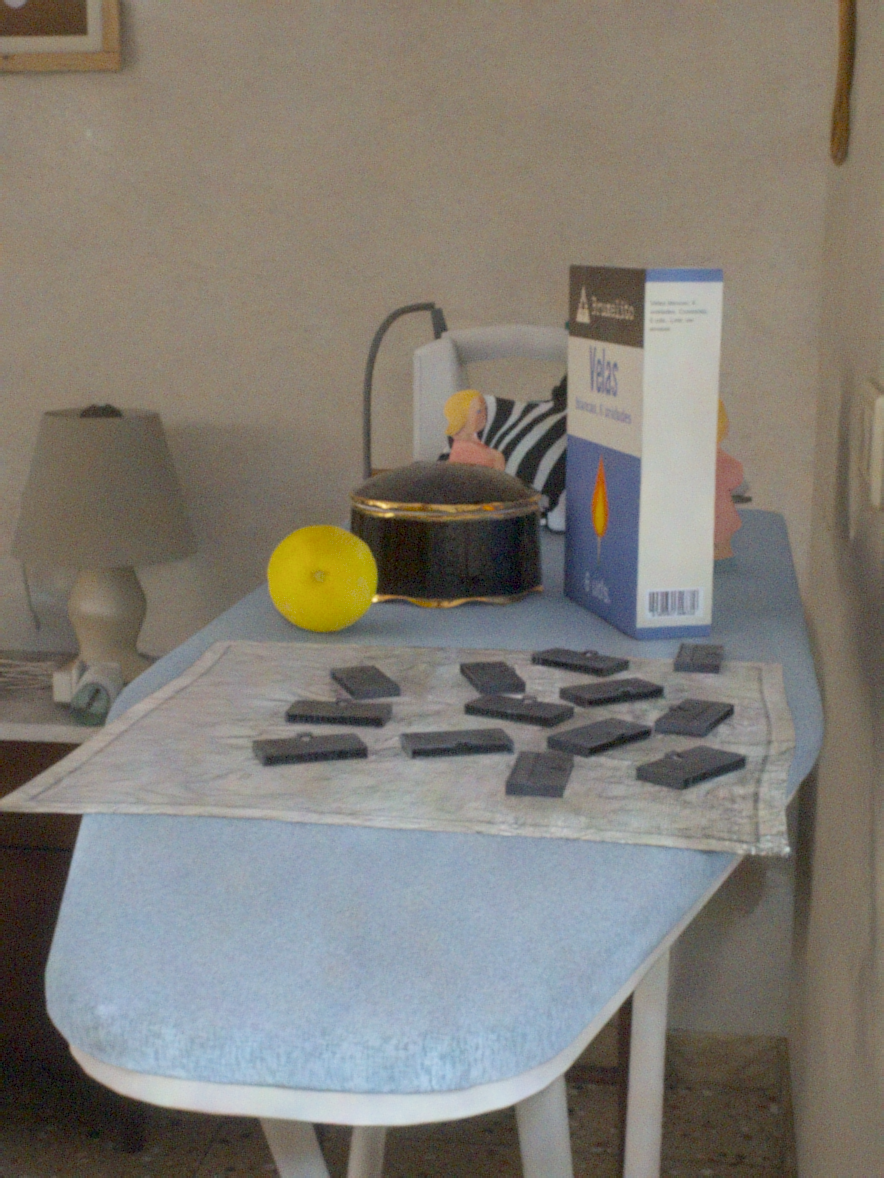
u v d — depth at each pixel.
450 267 2.279
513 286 2.272
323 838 0.674
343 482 2.352
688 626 1.009
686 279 0.971
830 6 2.154
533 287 2.268
